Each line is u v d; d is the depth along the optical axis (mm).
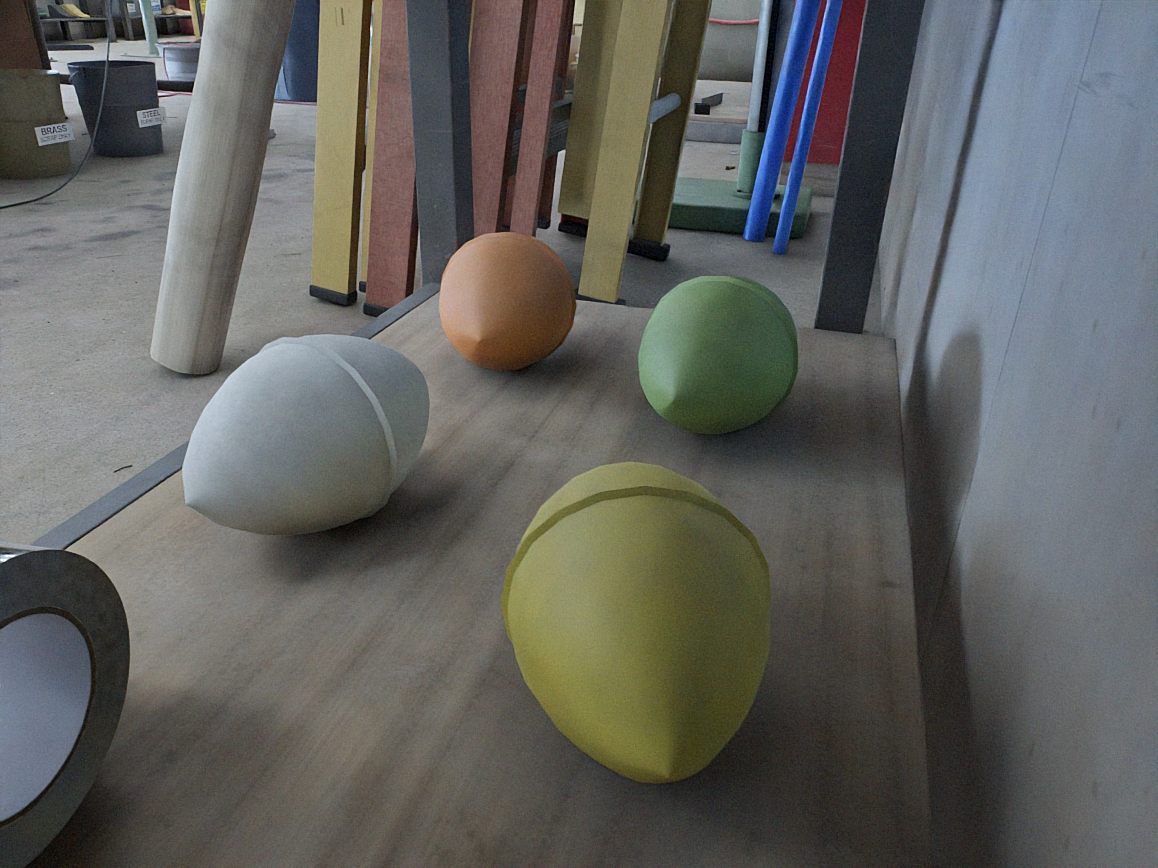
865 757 397
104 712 374
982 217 672
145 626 467
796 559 535
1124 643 277
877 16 772
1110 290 346
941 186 975
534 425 690
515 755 394
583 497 380
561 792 376
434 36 897
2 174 2508
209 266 1209
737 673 333
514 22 1288
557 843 354
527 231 1418
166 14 8568
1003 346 524
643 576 338
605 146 1427
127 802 367
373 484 513
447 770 386
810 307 1648
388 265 1476
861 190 839
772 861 349
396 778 381
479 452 649
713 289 634
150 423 1160
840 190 845
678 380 597
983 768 418
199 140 1135
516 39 1296
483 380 767
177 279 1218
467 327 696
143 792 372
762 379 616
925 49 1555
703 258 1933
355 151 1471
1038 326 449
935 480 692
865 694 433
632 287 1734
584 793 376
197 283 1215
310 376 493
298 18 4061
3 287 1647
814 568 527
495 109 1346
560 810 368
